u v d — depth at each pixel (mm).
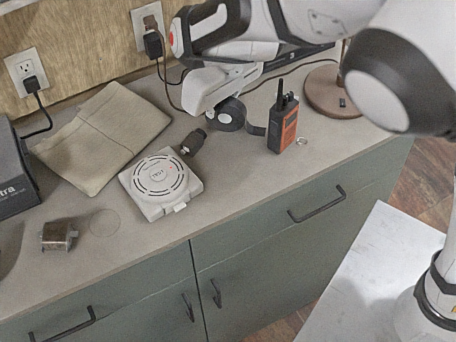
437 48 364
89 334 1007
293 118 947
